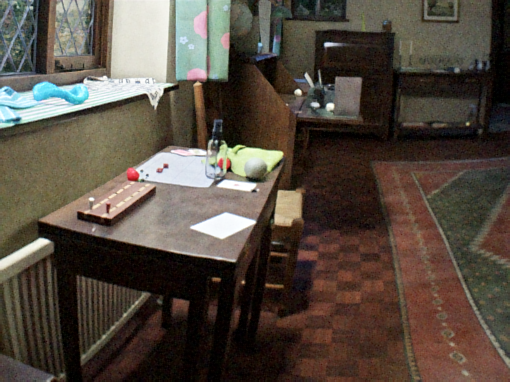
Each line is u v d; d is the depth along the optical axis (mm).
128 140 1623
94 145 1389
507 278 1477
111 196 1018
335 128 2147
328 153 4455
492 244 1848
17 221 1020
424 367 1053
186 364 781
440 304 1414
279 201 1848
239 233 869
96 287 1189
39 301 928
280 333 1456
